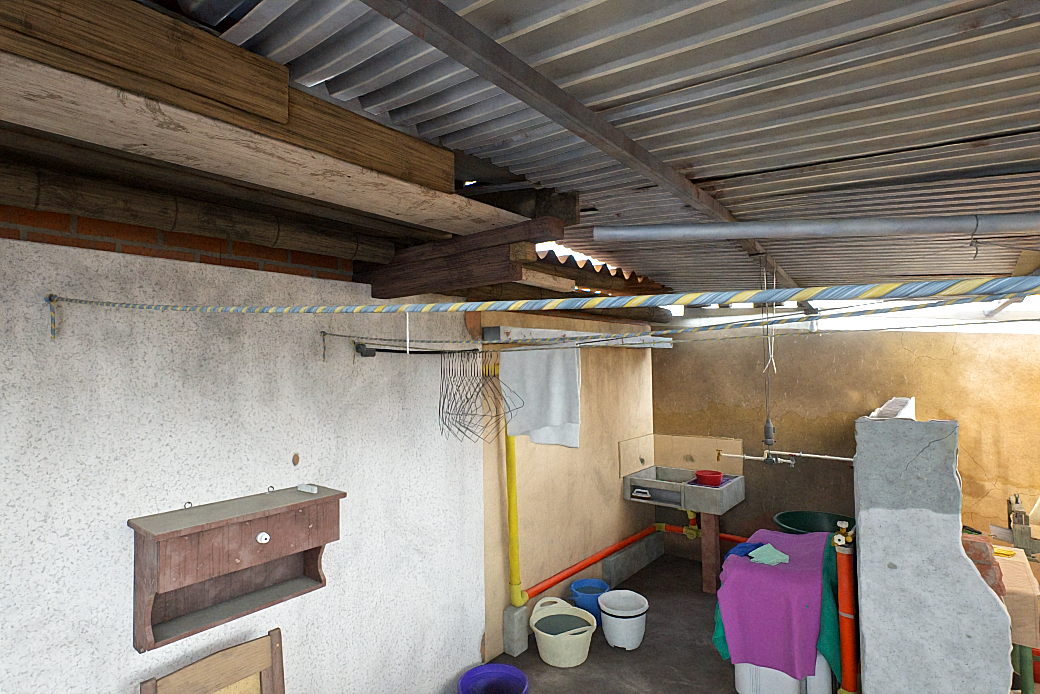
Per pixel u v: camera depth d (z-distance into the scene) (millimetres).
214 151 1277
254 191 1704
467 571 2942
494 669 2841
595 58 1140
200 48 1069
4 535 1516
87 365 1675
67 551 1622
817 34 1004
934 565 2002
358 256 2233
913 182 1809
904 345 3926
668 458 5046
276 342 2149
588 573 4180
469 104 1399
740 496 4505
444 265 2197
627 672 3130
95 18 938
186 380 1891
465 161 2066
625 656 3301
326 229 2112
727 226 1914
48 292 1609
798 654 2372
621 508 4629
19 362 1553
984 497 3631
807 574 2472
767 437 2611
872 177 1789
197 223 1751
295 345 2212
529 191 2303
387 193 1608
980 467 3646
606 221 2744
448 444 2864
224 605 1926
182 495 1869
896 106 1299
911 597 2044
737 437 4665
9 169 1406
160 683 1609
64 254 1641
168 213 1681
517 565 3346
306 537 1963
